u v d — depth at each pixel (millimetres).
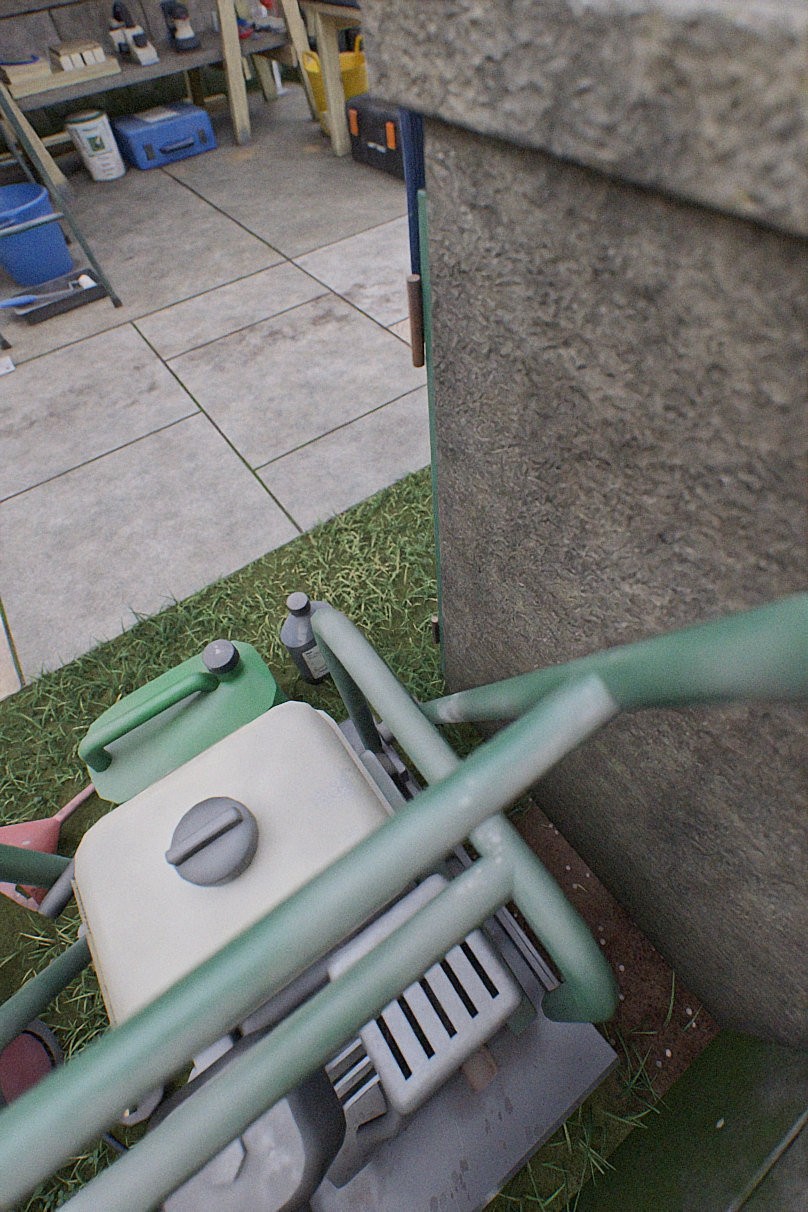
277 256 1811
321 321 1543
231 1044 416
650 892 552
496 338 298
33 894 661
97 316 1670
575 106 185
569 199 216
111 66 2171
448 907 267
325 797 394
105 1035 157
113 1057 150
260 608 961
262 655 920
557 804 659
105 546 1098
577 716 194
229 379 1411
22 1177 139
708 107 154
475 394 344
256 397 1355
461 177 258
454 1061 332
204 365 1460
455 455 408
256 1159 306
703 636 150
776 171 149
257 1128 314
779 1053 481
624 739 422
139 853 382
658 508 264
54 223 1769
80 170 2513
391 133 1995
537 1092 541
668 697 170
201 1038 153
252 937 164
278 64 3123
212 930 351
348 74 2271
